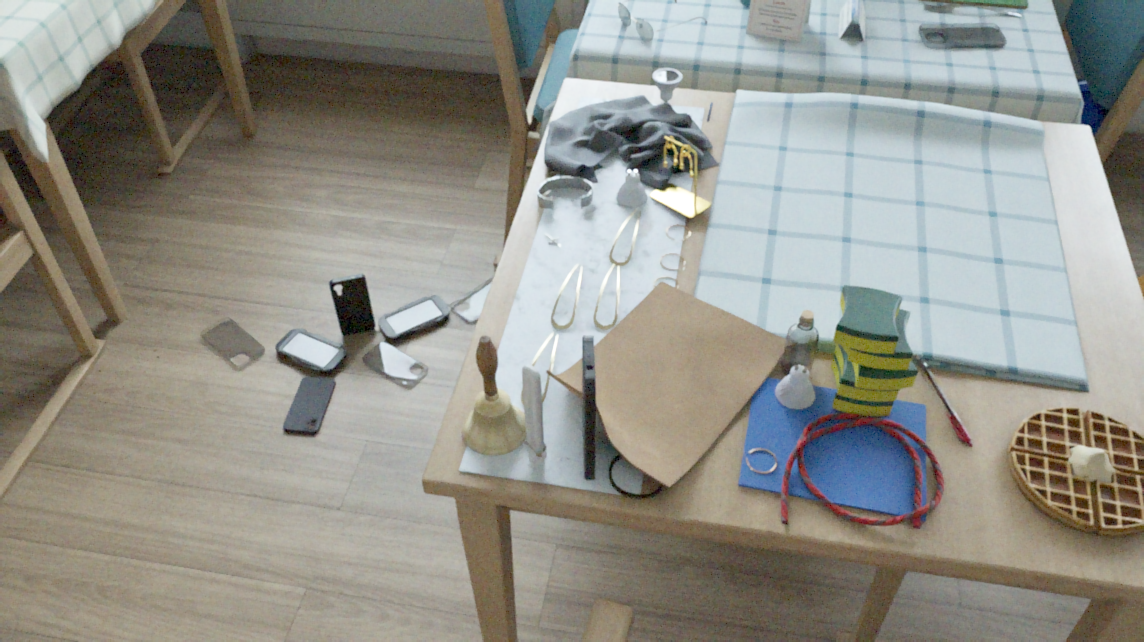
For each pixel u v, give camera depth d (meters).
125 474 2.099
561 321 1.358
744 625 1.842
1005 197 1.531
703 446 1.203
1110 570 1.084
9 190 1.977
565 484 1.169
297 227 2.665
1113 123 2.022
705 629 1.838
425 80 3.172
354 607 1.877
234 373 2.298
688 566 1.930
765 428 1.222
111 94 3.134
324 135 2.964
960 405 1.249
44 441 2.164
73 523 2.015
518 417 1.216
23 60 1.914
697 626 1.842
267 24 3.082
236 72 2.810
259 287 2.501
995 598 1.875
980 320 1.345
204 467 2.110
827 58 1.825
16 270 2.030
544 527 1.996
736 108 1.705
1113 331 1.337
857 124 1.650
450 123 3.001
